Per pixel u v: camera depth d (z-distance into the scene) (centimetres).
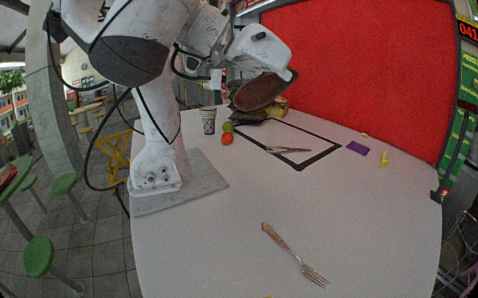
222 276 23.1
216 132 85.8
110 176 141.3
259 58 19.9
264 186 46.6
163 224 33.3
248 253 27.6
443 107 35.3
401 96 58.7
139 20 11.1
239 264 25.4
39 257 25.3
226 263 25.6
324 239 28.6
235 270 24.3
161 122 38.1
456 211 31.9
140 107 35.5
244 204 40.2
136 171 39.5
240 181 48.9
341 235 28.5
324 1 77.3
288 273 22.9
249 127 92.4
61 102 124.9
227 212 37.8
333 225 31.5
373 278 16.9
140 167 39.8
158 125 38.1
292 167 55.1
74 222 94.0
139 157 41.5
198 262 25.5
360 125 86.1
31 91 79.1
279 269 23.9
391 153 60.5
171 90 36.4
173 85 589.2
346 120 95.4
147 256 25.1
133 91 31.1
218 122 101.1
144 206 36.5
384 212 31.1
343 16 71.7
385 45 56.7
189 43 22.7
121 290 58.2
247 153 64.9
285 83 29.5
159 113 36.8
